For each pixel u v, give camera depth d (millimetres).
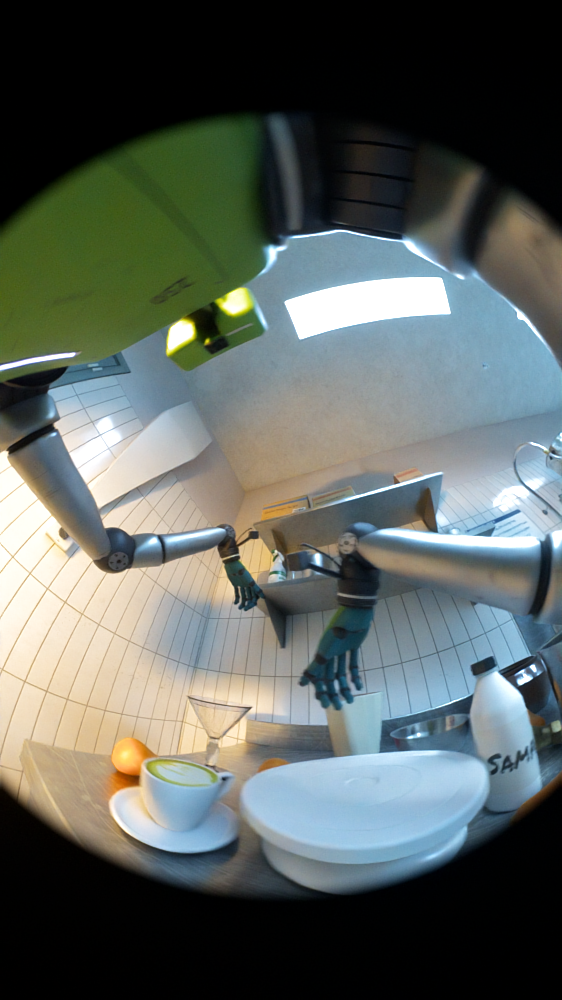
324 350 1109
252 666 647
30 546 280
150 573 690
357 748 184
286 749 342
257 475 1768
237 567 551
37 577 278
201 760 204
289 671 593
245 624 820
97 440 563
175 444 917
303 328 1007
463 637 424
